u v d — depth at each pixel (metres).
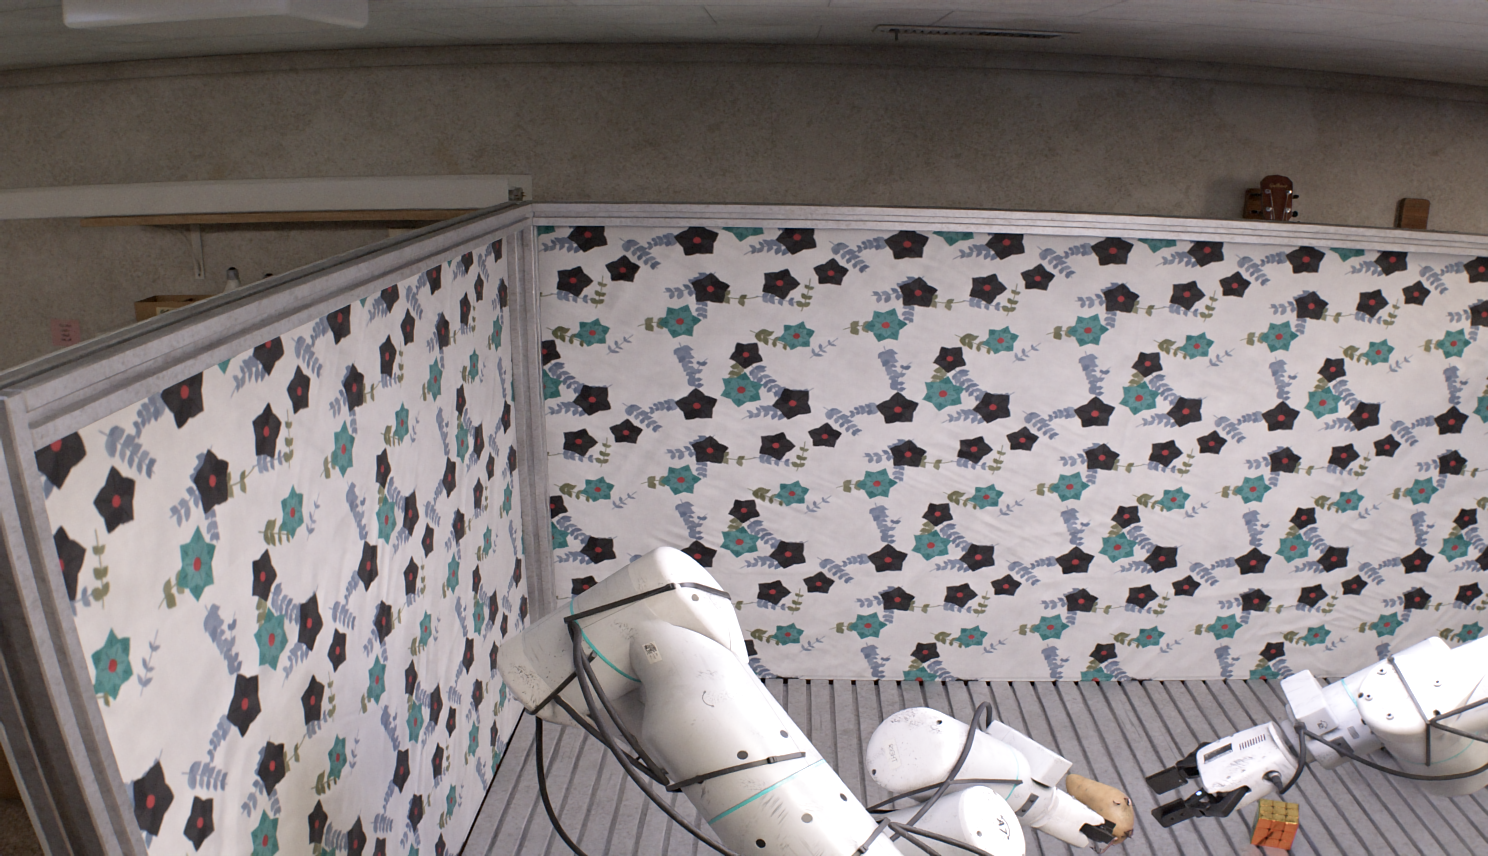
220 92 2.255
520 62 2.229
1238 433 1.862
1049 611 1.985
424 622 1.375
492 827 1.569
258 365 0.914
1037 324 1.802
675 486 1.909
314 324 1.026
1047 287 1.780
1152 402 1.845
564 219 1.714
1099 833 1.195
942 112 2.272
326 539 1.068
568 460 1.896
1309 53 1.773
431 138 2.295
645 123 2.285
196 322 0.732
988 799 1.029
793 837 0.807
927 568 1.957
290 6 1.039
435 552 1.420
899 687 2.034
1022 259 1.765
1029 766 1.127
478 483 1.619
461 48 2.196
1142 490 1.901
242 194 2.102
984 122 2.279
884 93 2.260
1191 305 1.786
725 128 2.288
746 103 2.269
